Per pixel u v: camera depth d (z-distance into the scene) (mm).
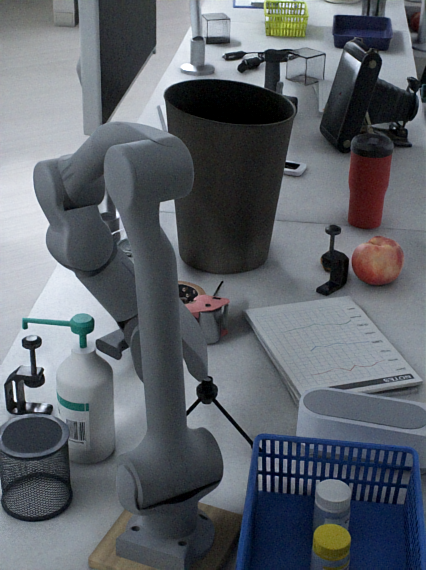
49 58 6638
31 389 1502
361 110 2333
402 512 1282
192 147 1723
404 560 1207
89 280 1244
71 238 1203
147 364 1097
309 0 3725
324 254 1760
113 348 1526
